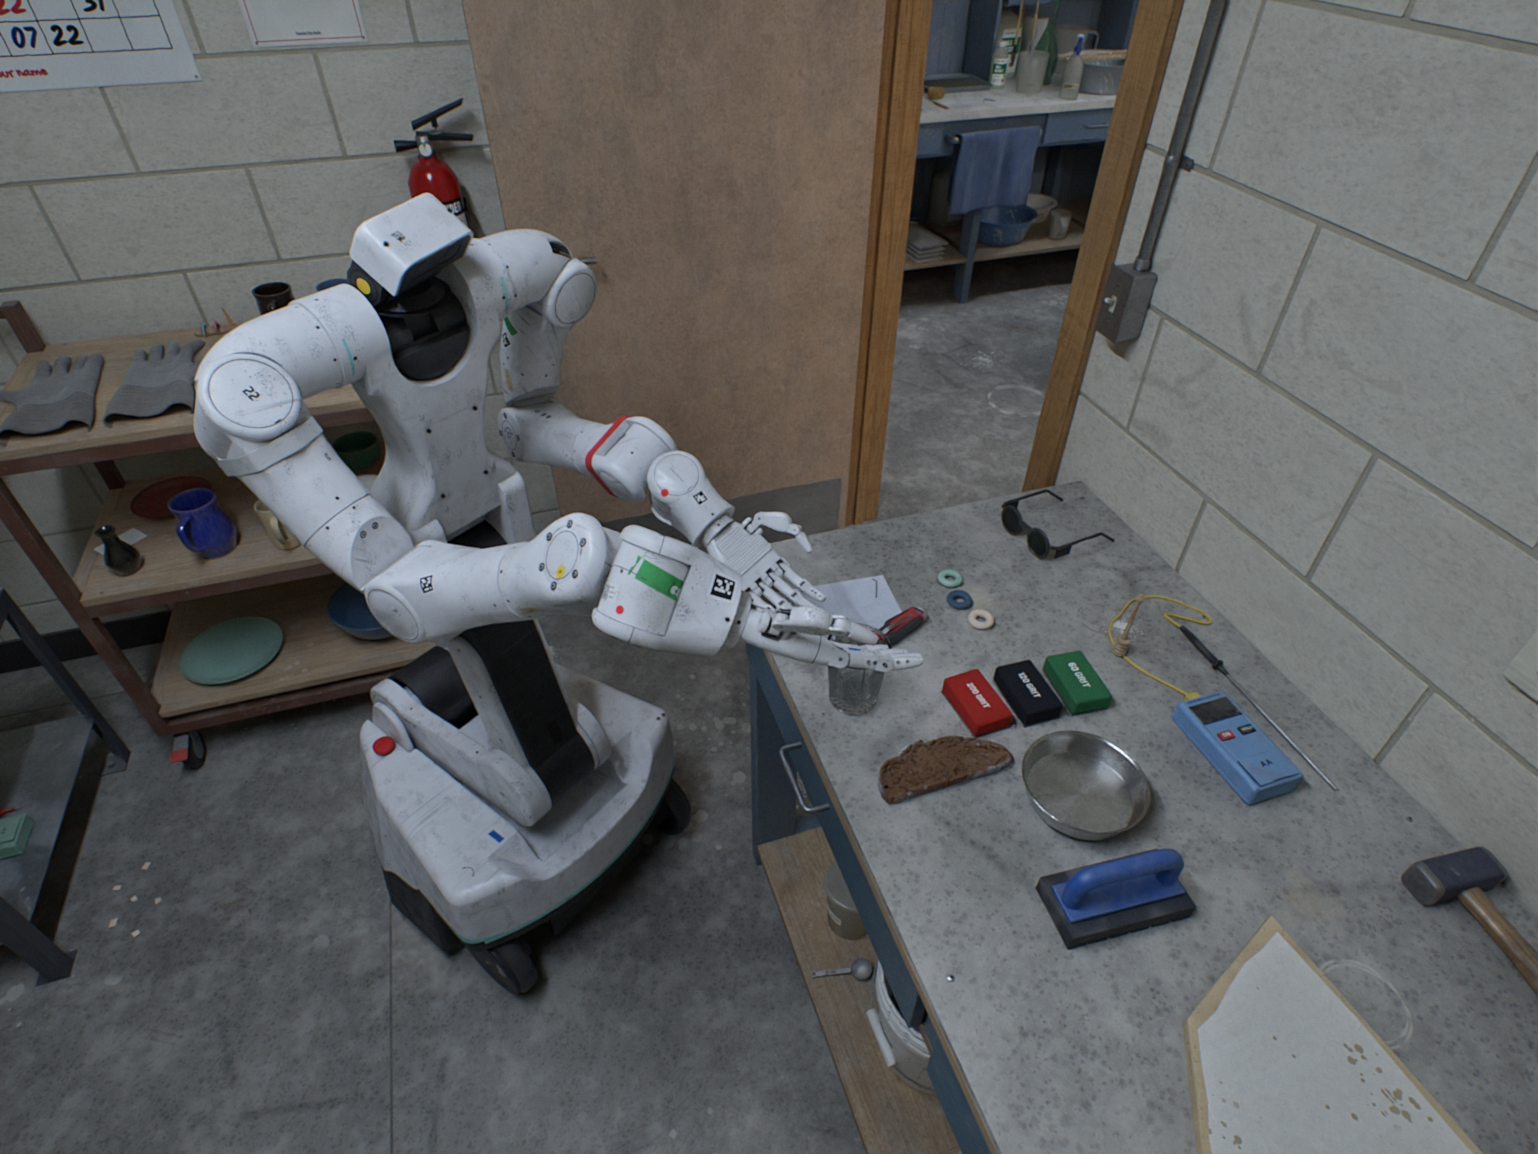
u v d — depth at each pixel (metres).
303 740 2.216
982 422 3.406
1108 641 1.276
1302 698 1.195
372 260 0.954
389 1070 1.635
